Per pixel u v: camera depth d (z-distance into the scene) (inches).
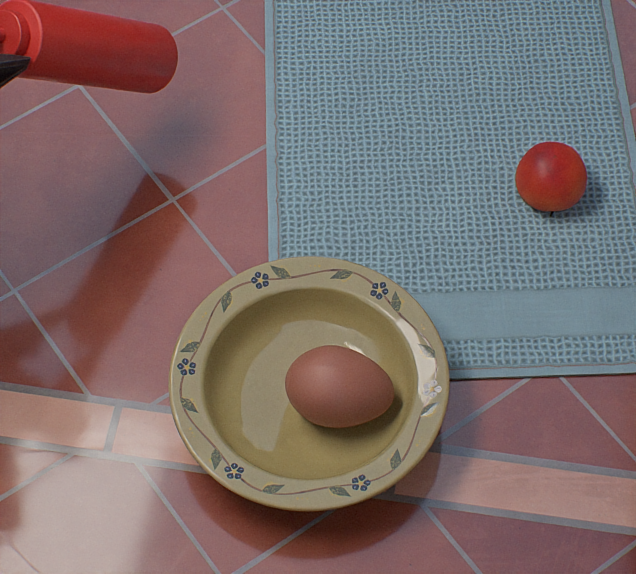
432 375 44.08
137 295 47.90
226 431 44.31
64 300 47.83
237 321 45.40
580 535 43.53
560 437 45.17
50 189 50.07
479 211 49.31
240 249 48.77
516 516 43.86
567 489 44.29
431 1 54.06
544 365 46.32
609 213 49.22
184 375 44.13
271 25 53.54
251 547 43.45
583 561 43.11
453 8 53.88
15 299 47.86
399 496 44.23
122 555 43.35
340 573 43.01
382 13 53.78
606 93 51.82
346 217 49.24
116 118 51.59
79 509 44.10
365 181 49.97
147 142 51.04
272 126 51.20
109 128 51.37
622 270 48.08
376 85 52.08
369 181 49.97
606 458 44.79
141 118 51.57
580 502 44.07
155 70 47.05
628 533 43.54
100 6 54.24
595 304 47.43
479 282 47.90
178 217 49.44
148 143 51.02
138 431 45.41
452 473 44.60
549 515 43.87
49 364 46.63
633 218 49.11
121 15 54.01
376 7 53.93
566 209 49.32
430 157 50.46
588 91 51.87
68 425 45.53
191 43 53.29
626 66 52.58
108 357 46.74
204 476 44.62
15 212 49.60
